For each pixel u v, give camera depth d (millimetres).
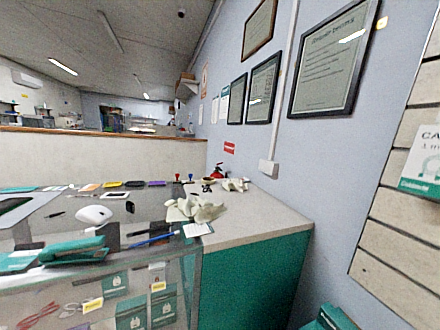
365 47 424
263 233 489
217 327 523
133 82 5326
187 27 2179
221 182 938
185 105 3844
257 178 938
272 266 553
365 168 437
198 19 2002
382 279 390
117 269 347
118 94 7849
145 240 403
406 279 352
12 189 620
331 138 526
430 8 331
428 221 323
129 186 745
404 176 295
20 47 3312
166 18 2035
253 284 538
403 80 368
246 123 1028
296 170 664
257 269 526
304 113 606
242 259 486
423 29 340
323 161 552
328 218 536
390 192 376
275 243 527
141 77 4682
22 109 4448
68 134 1467
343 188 491
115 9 1953
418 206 335
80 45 2986
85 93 7594
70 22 2297
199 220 509
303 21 630
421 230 331
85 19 2201
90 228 430
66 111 6473
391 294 375
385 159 398
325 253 546
